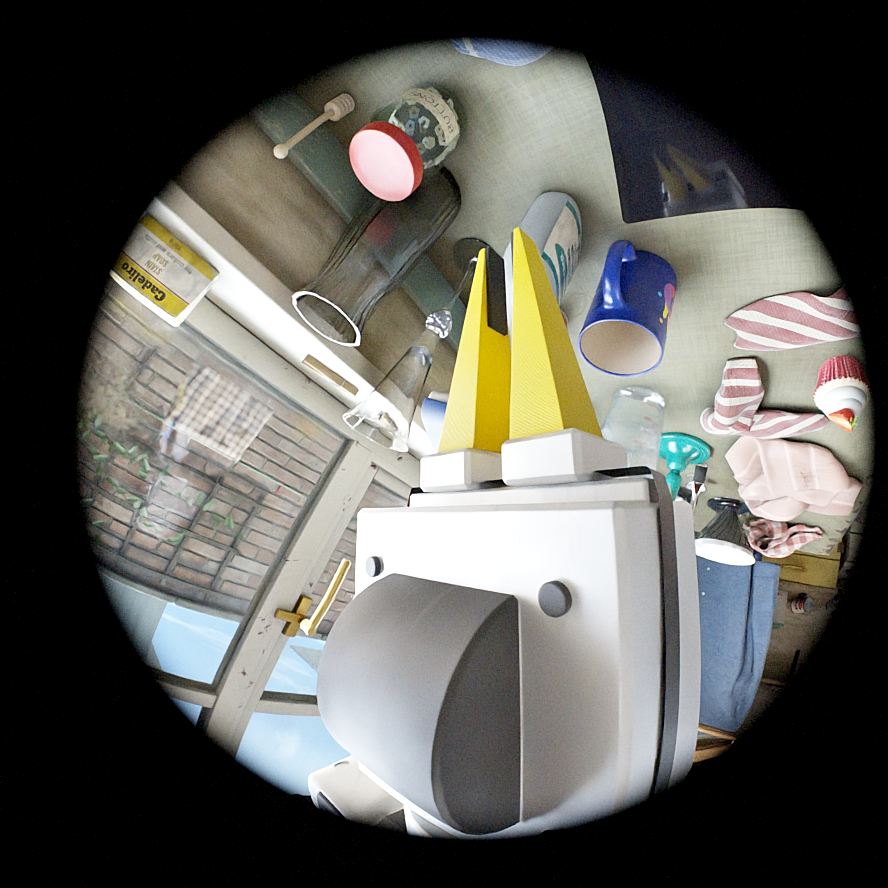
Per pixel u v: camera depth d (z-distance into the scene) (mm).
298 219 345
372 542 100
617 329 385
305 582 481
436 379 514
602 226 325
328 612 2101
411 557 87
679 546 80
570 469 76
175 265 269
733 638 1068
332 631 75
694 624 85
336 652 70
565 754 53
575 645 55
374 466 567
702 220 277
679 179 201
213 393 1333
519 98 250
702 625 1163
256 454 1739
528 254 110
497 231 380
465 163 321
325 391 485
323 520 497
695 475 618
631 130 196
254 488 1742
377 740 54
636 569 56
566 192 310
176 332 1416
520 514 67
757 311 320
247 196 303
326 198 351
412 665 57
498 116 270
